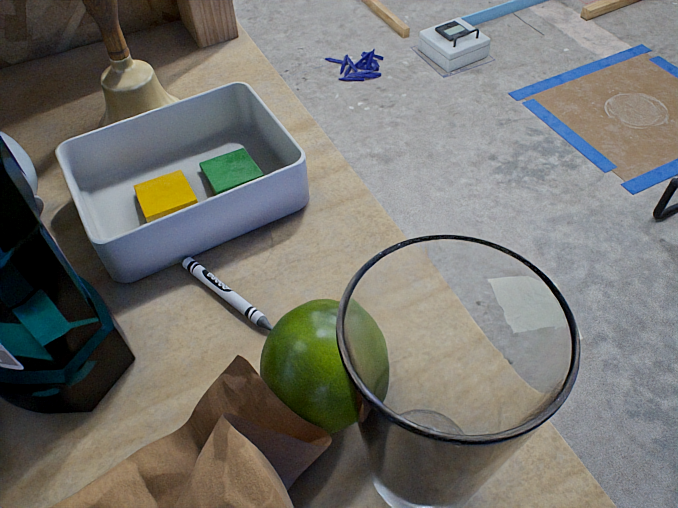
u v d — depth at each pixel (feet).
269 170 1.558
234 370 1.002
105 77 1.567
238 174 1.477
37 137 1.698
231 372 1.006
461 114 6.067
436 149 5.727
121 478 1.014
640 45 6.772
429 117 6.052
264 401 0.972
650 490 3.618
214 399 1.023
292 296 1.307
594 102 6.114
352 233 1.422
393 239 1.406
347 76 6.569
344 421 0.983
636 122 5.878
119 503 0.994
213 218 1.325
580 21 7.170
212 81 1.853
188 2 1.862
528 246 4.902
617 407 3.970
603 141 5.713
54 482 1.058
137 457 1.047
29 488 1.052
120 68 1.546
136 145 1.537
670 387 4.051
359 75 6.451
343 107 6.204
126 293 1.326
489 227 5.051
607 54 6.693
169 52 1.970
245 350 1.222
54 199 1.530
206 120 1.599
